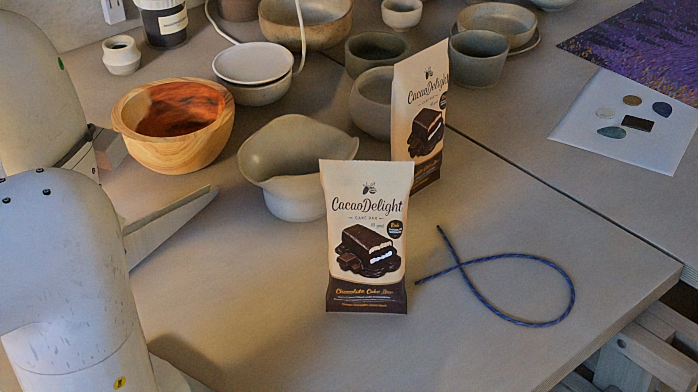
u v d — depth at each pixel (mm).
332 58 1142
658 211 868
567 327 742
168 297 780
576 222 856
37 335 459
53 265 423
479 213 870
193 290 787
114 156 672
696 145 961
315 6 1218
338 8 1201
